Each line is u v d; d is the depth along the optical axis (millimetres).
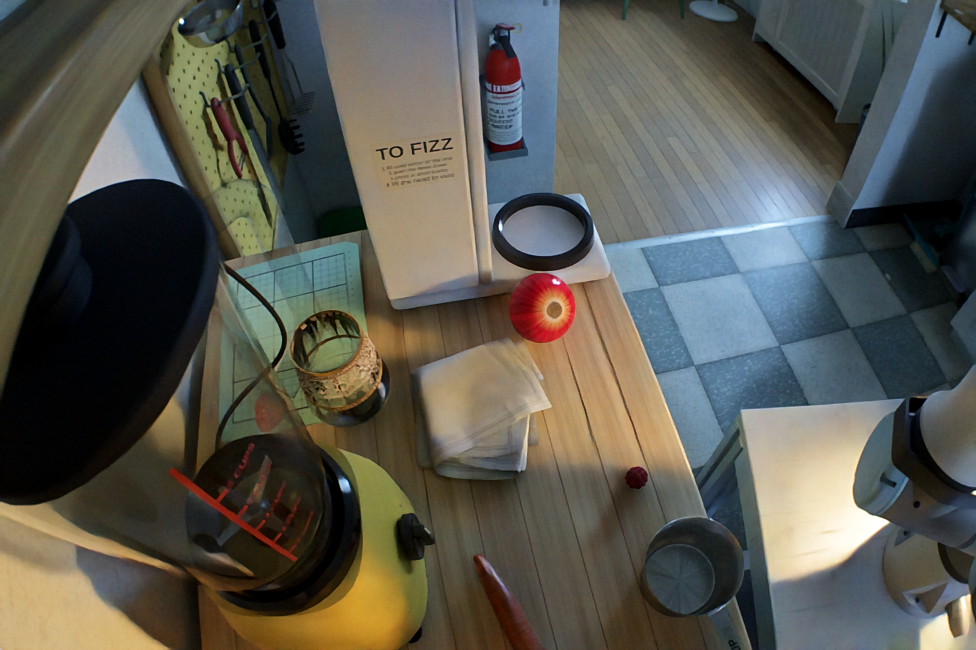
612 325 607
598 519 486
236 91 723
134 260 163
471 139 449
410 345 592
